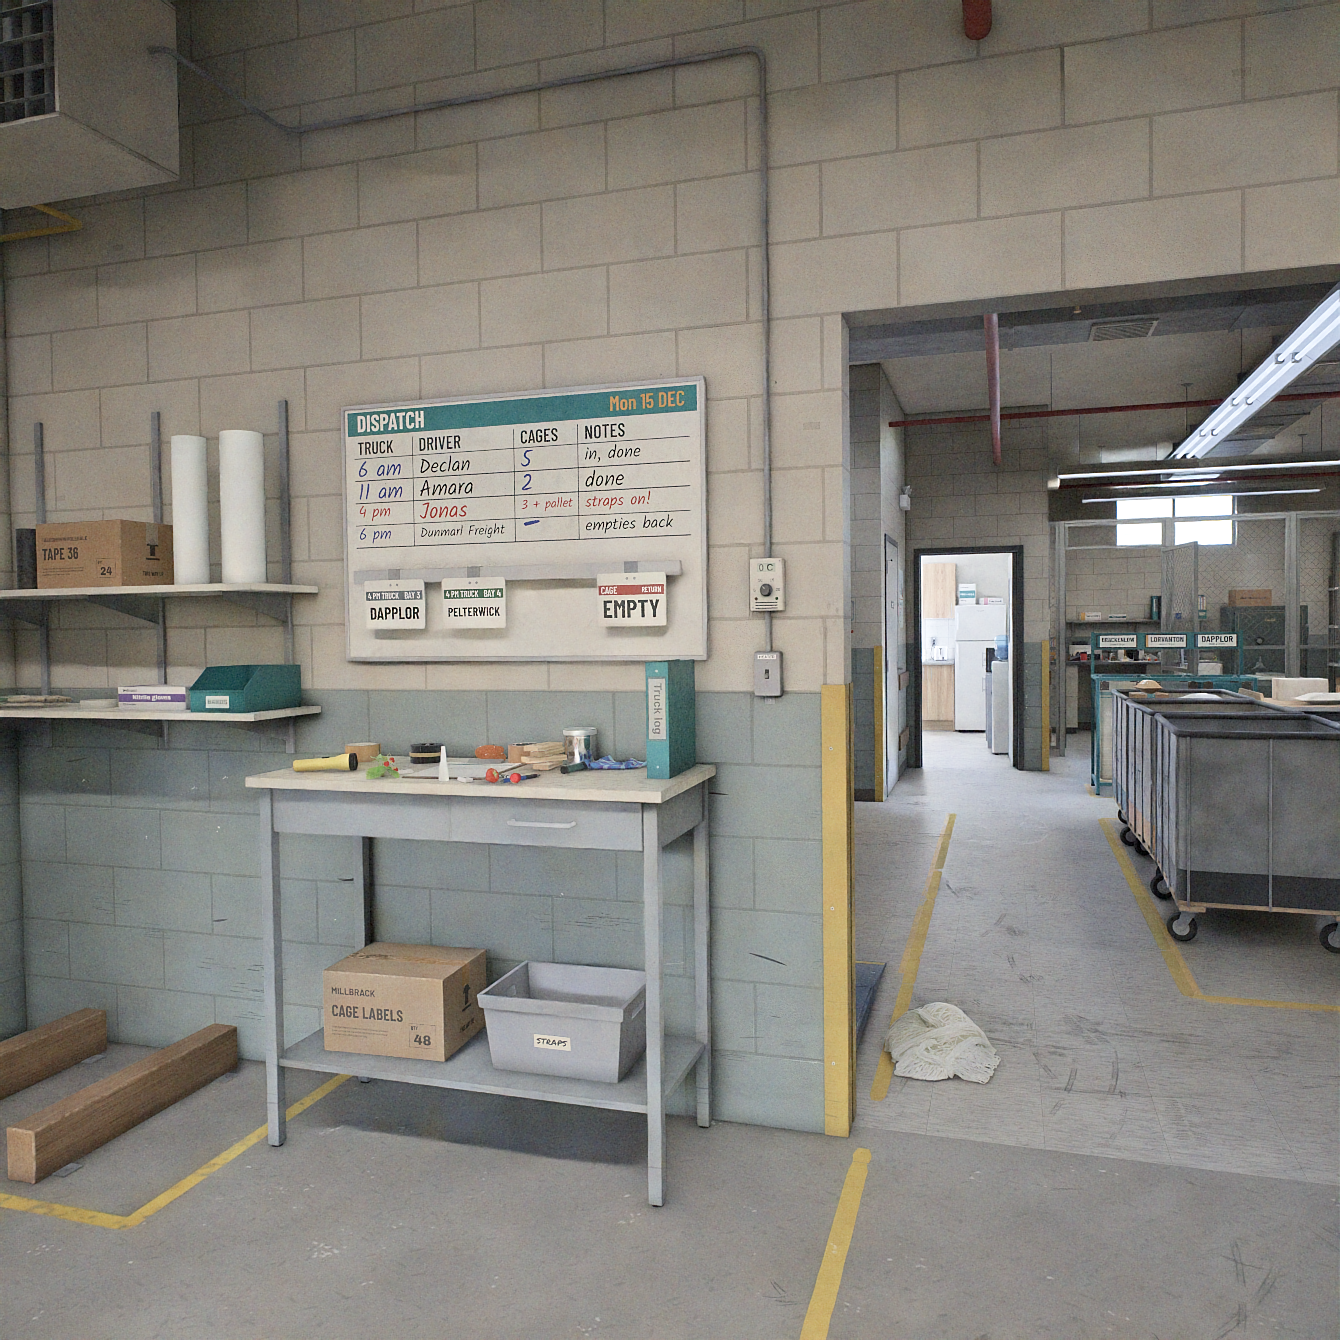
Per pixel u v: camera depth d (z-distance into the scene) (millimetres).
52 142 2723
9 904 3713
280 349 3374
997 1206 2557
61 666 3677
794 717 2920
